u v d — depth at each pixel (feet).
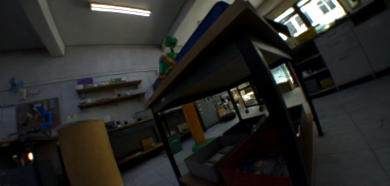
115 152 6.584
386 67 2.265
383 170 0.688
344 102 2.813
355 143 1.349
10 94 3.927
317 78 5.494
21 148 3.565
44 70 5.478
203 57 1.032
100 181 3.016
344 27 3.162
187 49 1.181
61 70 6.158
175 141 6.335
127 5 6.419
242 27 0.712
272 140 1.932
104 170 3.292
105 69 8.039
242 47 0.742
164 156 6.047
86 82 6.583
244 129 3.431
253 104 8.534
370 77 2.816
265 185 0.961
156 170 4.510
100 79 7.604
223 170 1.382
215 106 11.235
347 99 2.845
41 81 5.226
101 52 8.237
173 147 6.141
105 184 3.086
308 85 4.895
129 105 8.225
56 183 3.495
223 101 13.050
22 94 4.250
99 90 7.279
